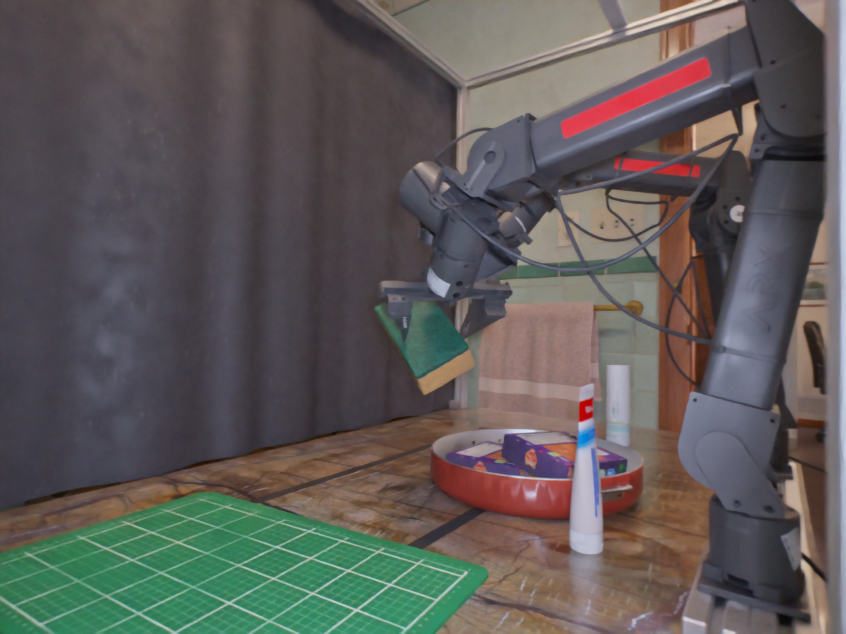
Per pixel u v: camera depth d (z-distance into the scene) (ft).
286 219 3.410
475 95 6.181
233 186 3.061
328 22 3.747
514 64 4.772
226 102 3.038
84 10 2.444
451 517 2.108
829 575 0.278
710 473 1.242
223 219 3.027
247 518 2.041
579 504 1.780
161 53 2.697
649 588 1.542
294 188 3.452
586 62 5.404
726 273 2.348
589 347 4.991
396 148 4.403
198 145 2.888
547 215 5.617
